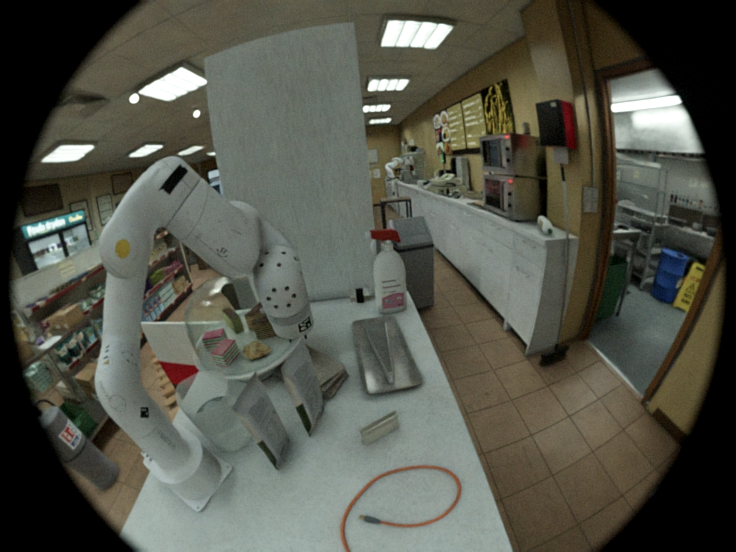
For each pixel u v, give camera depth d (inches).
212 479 11.54
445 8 46.09
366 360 25.01
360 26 59.84
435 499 11.37
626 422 33.28
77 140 57.39
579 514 21.51
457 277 123.22
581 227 53.01
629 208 82.41
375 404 19.89
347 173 28.65
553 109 43.62
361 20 55.54
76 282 52.50
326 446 16.27
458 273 127.19
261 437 12.49
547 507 25.65
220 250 11.31
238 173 26.99
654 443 24.96
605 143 42.33
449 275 126.23
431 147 200.82
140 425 8.45
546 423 44.20
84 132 55.71
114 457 34.33
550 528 21.69
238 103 22.35
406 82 124.74
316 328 31.20
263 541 8.60
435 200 141.02
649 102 62.32
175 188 8.88
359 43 74.05
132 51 32.58
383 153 318.28
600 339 63.07
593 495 23.32
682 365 25.14
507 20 46.00
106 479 26.67
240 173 27.04
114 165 122.13
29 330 34.44
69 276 53.33
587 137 43.29
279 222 30.97
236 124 23.73
